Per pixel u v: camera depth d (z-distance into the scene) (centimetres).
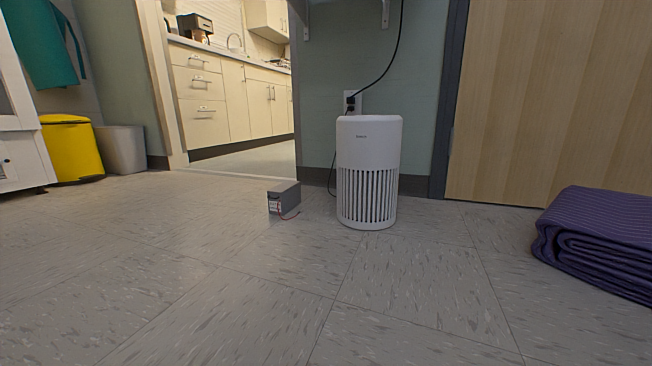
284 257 60.2
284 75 291.8
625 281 44.8
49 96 146.6
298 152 117.7
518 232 70.2
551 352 35.4
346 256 60.1
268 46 350.1
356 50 95.2
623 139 71.9
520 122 80.3
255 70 239.9
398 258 58.9
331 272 54.2
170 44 157.0
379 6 88.2
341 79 100.5
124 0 135.3
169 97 154.4
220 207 93.8
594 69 70.4
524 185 84.6
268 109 266.3
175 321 42.1
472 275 52.3
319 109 107.7
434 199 97.7
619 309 42.7
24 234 75.0
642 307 43.0
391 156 67.5
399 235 69.8
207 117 189.6
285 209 85.6
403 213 84.9
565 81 73.4
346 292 48.1
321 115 108.1
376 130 64.0
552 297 45.7
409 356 35.2
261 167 163.4
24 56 133.6
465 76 82.8
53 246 67.6
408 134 96.0
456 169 91.6
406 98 92.8
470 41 79.7
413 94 91.5
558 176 80.2
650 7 63.3
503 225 74.6
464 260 57.6
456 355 35.3
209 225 78.6
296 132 115.2
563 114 75.6
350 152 68.1
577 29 69.5
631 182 73.7
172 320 42.3
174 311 44.2
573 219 52.7
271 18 298.6
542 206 84.2
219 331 39.9
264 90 256.6
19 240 71.3
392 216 74.5
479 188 90.3
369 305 44.7
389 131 65.0
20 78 101.7
